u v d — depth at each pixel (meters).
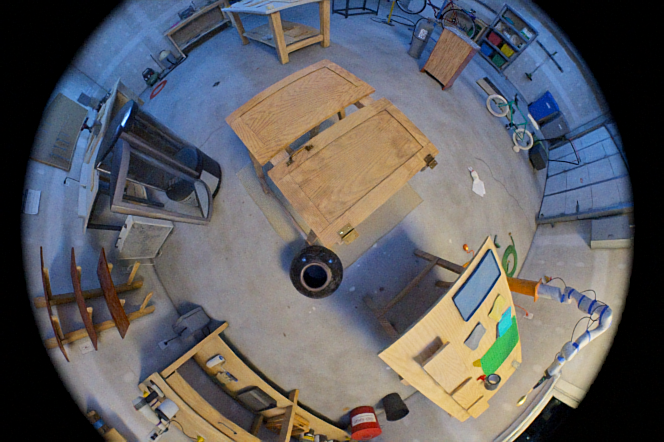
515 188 1.319
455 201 1.301
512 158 1.350
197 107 1.383
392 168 0.561
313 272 1.253
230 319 1.230
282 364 1.202
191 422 0.309
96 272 0.488
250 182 1.307
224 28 1.588
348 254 1.269
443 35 0.745
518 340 0.490
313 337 1.224
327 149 0.566
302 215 0.545
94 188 0.422
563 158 0.903
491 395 0.457
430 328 0.519
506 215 1.294
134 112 0.338
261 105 0.582
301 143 1.330
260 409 0.910
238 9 0.648
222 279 1.255
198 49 1.531
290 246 1.273
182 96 1.412
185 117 1.376
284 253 1.271
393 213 1.290
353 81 0.586
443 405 0.476
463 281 0.530
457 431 0.418
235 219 1.288
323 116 0.571
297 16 1.557
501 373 0.476
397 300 0.977
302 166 0.561
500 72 1.467
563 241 0.700
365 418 0.964
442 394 0.485
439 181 1.312
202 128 1.356
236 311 1.236
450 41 0.755
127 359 0.387
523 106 1.475
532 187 1.327
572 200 0.635
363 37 1.475
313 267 1.259
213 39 1.547
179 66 1.499
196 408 0.388
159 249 1.268
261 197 1.298
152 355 0.630
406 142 0.569
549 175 1.272
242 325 1.227
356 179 0.558
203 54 1.498
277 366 1.199
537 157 1.146
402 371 0.505
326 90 0.586
